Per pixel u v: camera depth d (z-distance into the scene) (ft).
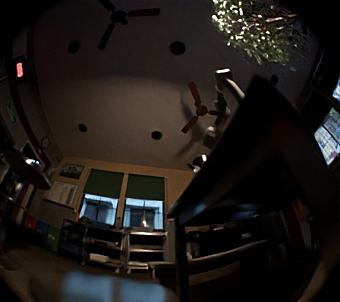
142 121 8.361
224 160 0.691
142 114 7.907
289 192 1.534
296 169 0.250
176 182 11.978
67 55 3.536
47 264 2.052
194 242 7.503
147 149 10.609
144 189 10.591
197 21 3.008
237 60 4.596
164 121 8.449
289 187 1.289
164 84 6.285
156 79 6.007
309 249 1.271
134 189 10.351
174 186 11.612
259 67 4.543
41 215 5.971
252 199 1.381
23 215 4.098
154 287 0.620
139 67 5.322
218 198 0.767
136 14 2.186
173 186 11.587
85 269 3.672
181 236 1.403
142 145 10.213
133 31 3.482
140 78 5.883
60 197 7.715
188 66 5.351
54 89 5.031
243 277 2.049
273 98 0.348
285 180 1.036
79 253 4.530
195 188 0.960
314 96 3.298
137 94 6.709
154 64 5.247
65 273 0.446
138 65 5.216
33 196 5.612
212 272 4.419
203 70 5.485
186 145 10.369
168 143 10.145
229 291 1.840
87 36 3.033
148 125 8.665
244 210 1.847
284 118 0.295
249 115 0.440
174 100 7.169
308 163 0.200
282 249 2.316
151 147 10.440
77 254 4.707
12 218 3.174
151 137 9.427
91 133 8.758
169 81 6.136
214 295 1.862
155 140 9.841
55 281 0.261
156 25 3.308
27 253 1.698
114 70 5.247
